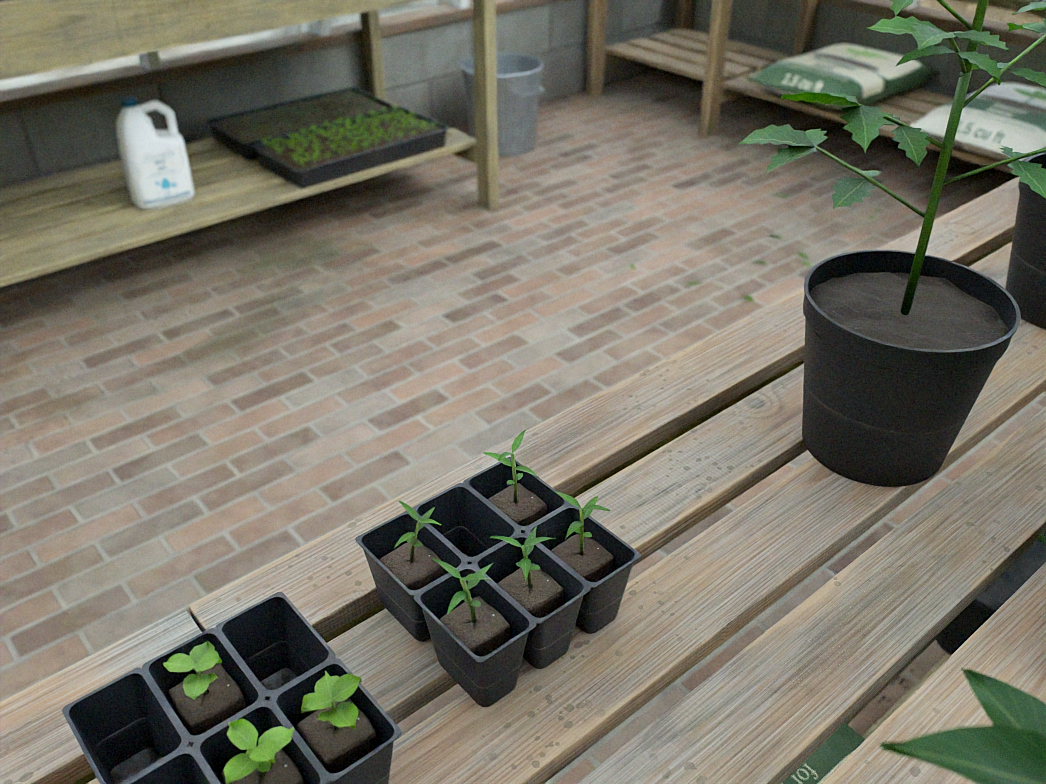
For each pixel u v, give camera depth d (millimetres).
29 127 2762
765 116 3854
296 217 3068
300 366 2348
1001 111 2937
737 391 876
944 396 682
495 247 2885
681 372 883
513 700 585
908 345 684
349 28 3313
